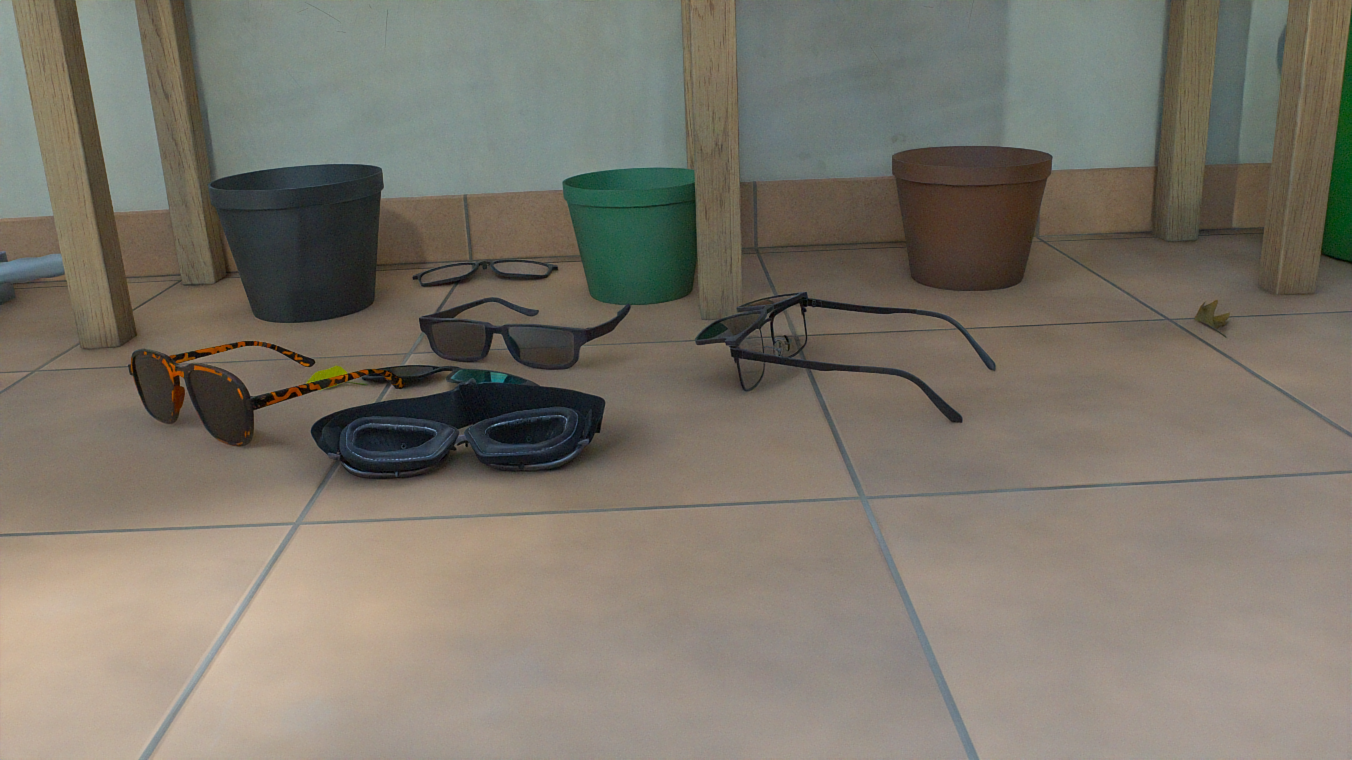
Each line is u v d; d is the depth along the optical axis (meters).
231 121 1.136
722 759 0.395
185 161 1.093
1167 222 1.141
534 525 0.579
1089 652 0.448
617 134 1.152
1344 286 0.959
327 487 0.635
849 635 0.469
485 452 0.638
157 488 0.642
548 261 1.167
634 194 0.937
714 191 0.897
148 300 1.079
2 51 1.107
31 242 1.161
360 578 0.532
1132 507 0.571
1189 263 1.056
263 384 0.817
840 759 0.392
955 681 0.434
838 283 1.032
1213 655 0.441
